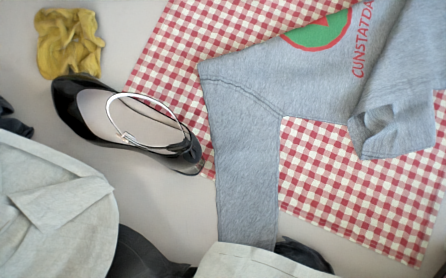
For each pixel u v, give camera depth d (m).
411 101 0.664
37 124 0.665
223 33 0.699
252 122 0.663
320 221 0.633
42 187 0.555
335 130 0.663
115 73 0.684
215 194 0.642
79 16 0.687
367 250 0.625
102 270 0.498
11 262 0.483
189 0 0.712
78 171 0.584
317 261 0.604
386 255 0.622
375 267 0.620
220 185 0.642
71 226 0.540
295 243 0.605
